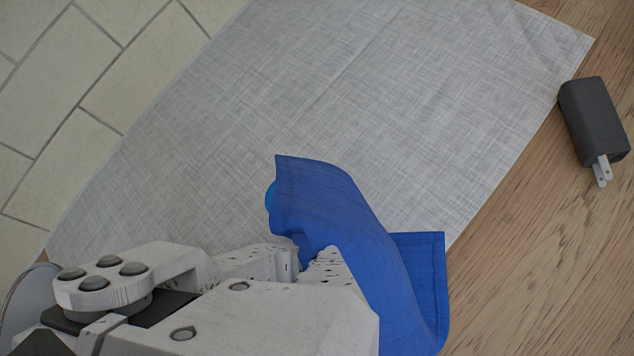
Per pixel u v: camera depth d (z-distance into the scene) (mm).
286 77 356
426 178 273
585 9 274
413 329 199
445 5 324
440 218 259
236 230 313
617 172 224
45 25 280
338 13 365
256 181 324
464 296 235
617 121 213
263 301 69
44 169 356
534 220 236
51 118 333
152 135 394
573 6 279
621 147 206
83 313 65
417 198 270
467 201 256
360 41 342
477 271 238
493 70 285
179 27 380
